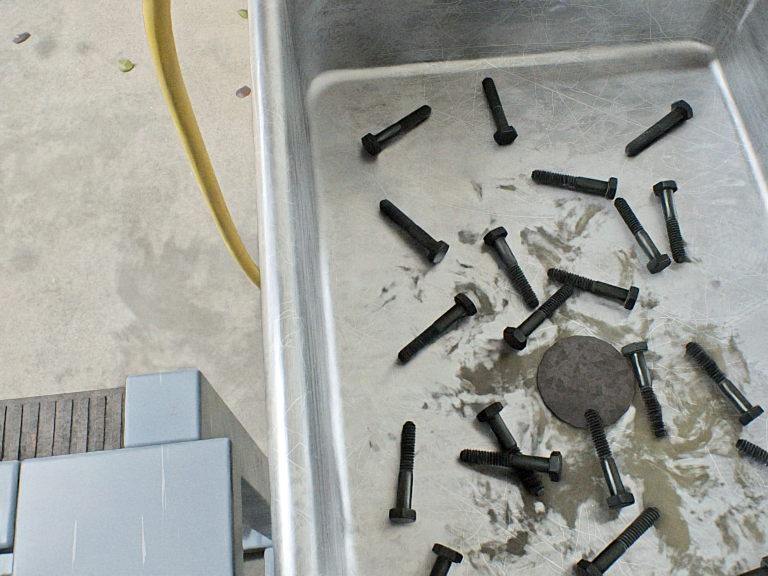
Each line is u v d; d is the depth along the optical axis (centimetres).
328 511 23.3
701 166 37.4
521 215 36.3
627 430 31.8
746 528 30.1
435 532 30.1
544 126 38.5
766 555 29.6
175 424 37.1
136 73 119.5
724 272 34.9
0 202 109.4
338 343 33.5
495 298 34.4
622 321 33.9
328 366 32.6
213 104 116.8
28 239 106.8
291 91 27.1
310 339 23.3
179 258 105.4
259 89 24.1
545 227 36.0
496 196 36.7
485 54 39.8
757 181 36.9
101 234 107.1
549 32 38.7
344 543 29.6
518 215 36.3
